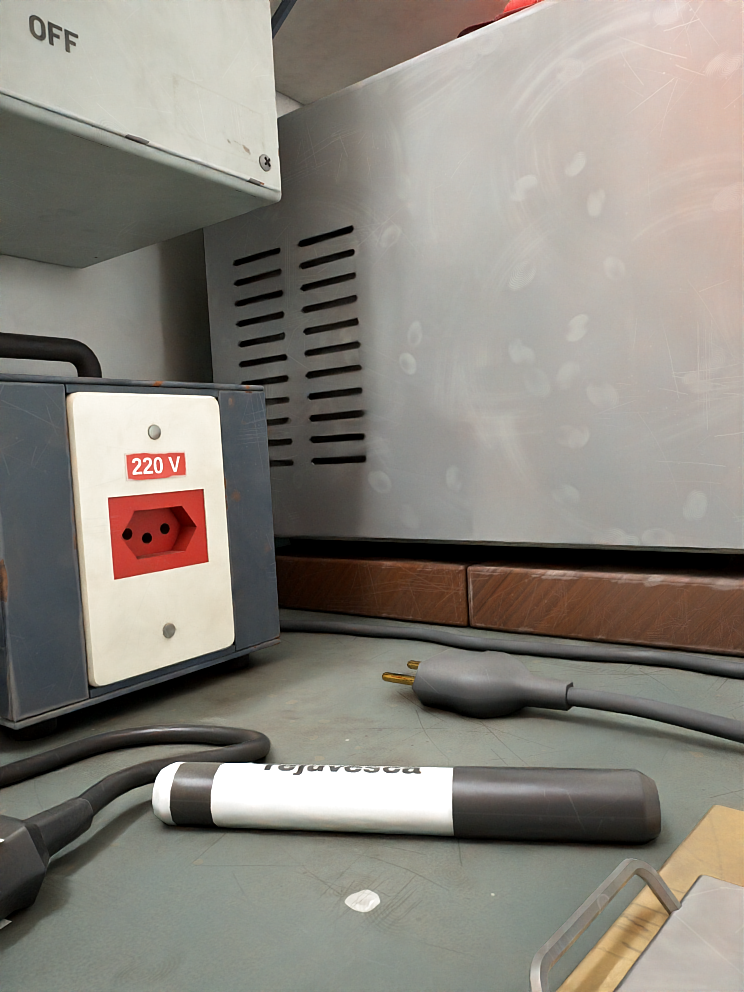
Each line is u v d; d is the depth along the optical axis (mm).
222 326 512
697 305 327
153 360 548
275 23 491
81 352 405
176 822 205
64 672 278
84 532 283
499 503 394
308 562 483
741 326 317
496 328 387
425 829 191
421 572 431
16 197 360
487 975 142
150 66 320
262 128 375
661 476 342
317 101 448
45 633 272
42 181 342
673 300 333
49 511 274
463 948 151
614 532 358
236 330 504
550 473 375
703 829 184
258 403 357
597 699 259
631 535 353
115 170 335
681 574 352
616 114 341
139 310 538
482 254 388
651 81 331
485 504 399
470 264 393
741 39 308
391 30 571
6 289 459
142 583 303
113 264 521
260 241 484
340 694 315
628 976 128
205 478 329
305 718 289
